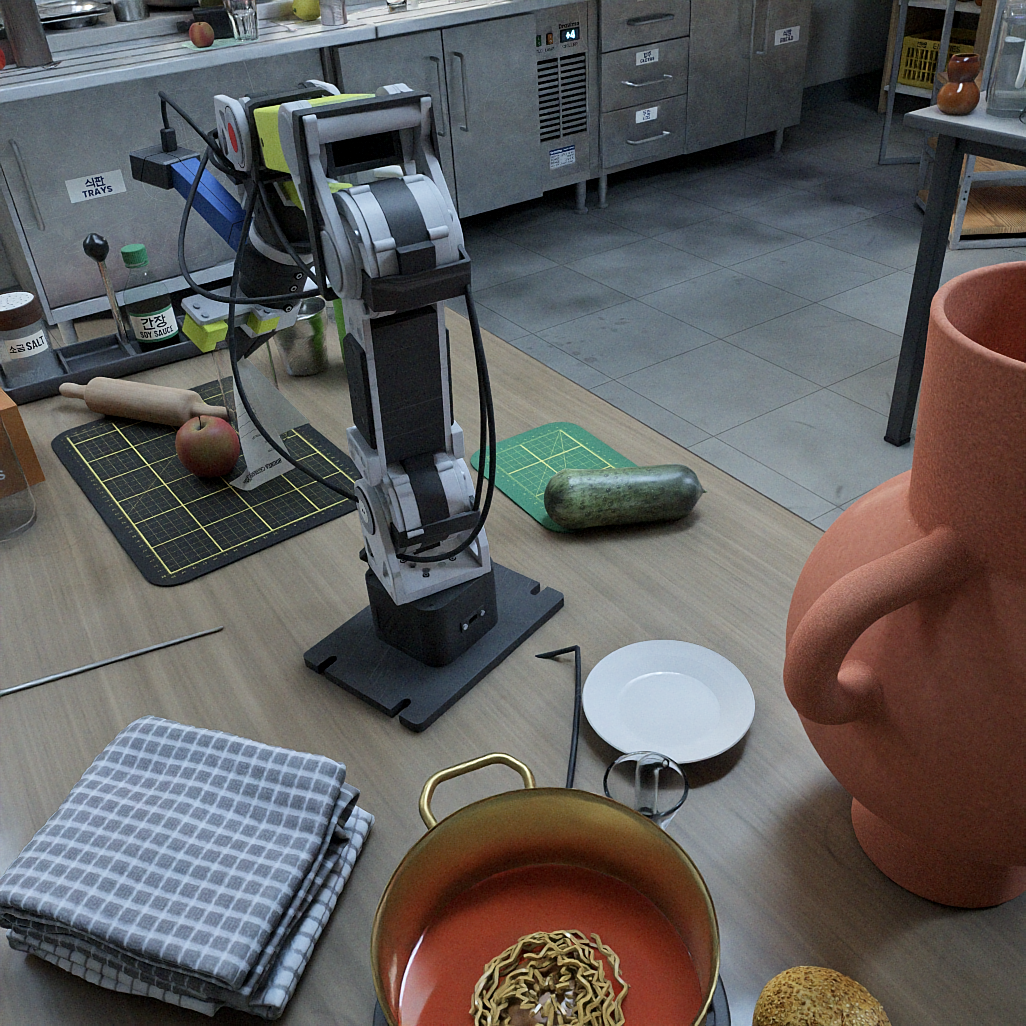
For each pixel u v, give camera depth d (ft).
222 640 2.701
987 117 6.451
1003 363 1.319
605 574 2.836
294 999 1.859
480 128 11.277
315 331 3.866
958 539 1.505
